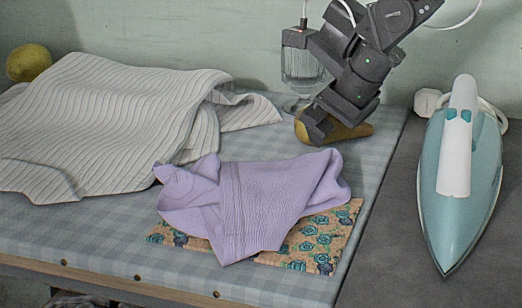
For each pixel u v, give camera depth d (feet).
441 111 2.662
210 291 1.879
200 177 2.308
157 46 3.687
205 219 2.090
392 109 3.279
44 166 2.482
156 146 2.574
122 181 2.389
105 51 3.796
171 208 2.216
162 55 3.691
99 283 2.004
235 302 1.871
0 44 4.005
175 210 2.093
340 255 2.007
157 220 2.200
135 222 2.185
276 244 1.982
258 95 3.217
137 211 2.256
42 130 2.836
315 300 1.803
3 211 2.240
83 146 2.641
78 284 2.098
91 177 2.436
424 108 3.157
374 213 2.270
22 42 3.952
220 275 1.906
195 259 1.982
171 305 2.007
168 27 3.637
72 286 2.108
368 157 2.718
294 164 2.562
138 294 2.035
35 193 2.300
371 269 1.947
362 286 1.866
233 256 1.926
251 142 2.848
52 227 2.146
